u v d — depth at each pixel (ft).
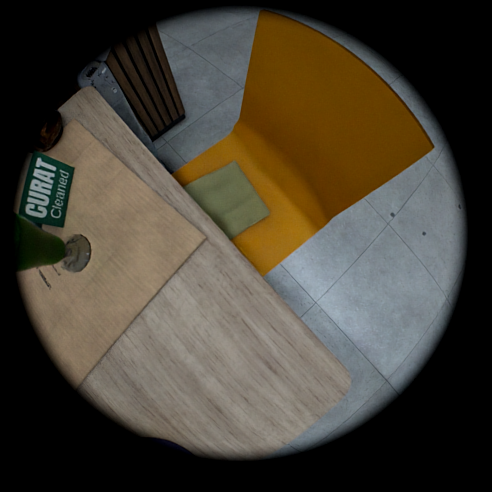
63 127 1.021
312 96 1.223
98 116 1.026
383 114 0.928
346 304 3.148
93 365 0.781
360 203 3.456
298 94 1.288
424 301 3.131
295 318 0.834
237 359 0.805
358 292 3.181
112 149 0.984
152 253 0.872
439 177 3.565
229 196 1.916
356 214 3.420
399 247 3.310
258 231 1.871
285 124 1.557
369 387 2.886
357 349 3.013
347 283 3.209
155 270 0.859
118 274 0.856
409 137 0.860
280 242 1.837
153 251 0.874
